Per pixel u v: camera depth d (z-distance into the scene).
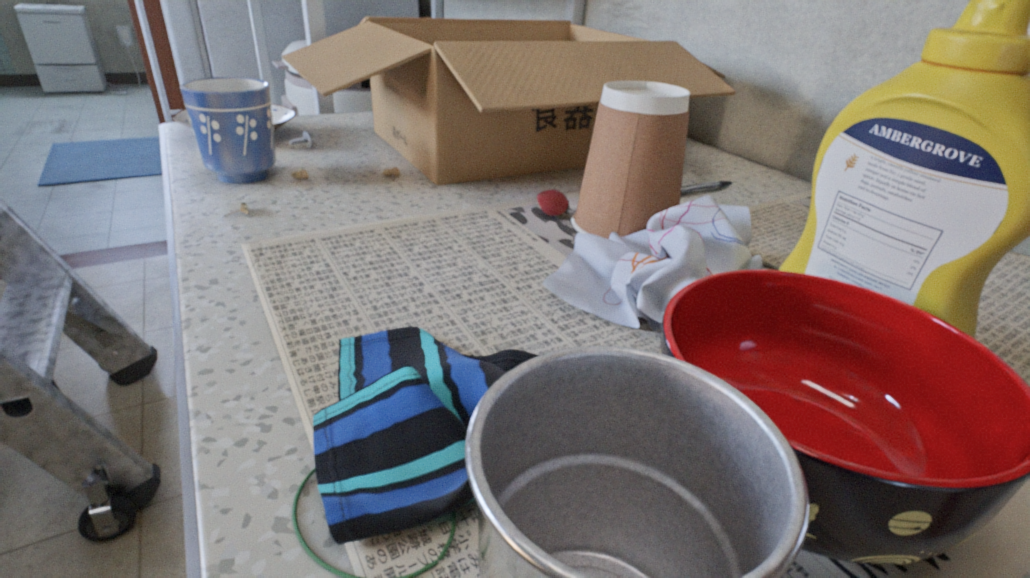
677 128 0.409
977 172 0.237
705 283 0.262
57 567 0.913
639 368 0.170
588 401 0.178
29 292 1.069
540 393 0.168
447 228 0.450
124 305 1.562
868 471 0.165
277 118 0.656
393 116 0.604
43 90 3.472
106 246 1.849
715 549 0.166
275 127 0.611
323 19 0.721
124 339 1.240
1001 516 0.235
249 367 0.288
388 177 0.545
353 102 1.071
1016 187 0.231
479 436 0.136
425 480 0.226
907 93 0.246
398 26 0.639
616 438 0.185
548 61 0.496
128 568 0.917
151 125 3.056
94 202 2.143
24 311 1.018
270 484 0.227
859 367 0.271
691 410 0.168
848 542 0.181
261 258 0.388
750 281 0.273
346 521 0.200
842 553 0.185
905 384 0.256
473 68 0.457
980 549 0.220
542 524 0.194
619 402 0.178
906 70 0.256
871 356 0.267
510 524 0.115
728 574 0.158
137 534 0.970
